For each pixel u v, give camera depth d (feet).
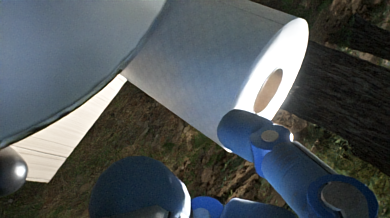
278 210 0.235
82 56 0.425
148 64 0.701
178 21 0.647
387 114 4.637
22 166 0.768
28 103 0.395
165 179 0.184
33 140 1.090
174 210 0.182
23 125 0.406
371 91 4.774
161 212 0.168
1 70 0.345
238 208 0.243
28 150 1.095
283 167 0.282
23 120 0.402
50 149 1.178
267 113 0.820
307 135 25.240
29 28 0.346
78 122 1.224
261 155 0.316
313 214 0.230
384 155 4.984
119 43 0.468
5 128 0.387
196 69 0.603
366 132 4.858
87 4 0.389
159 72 0.681
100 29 0.426
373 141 4.855
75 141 1.267
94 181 5.571
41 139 1.117
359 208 0.217
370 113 4.759
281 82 0.761
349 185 0.239
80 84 0.448
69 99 0.446
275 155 0.297
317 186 0.247
